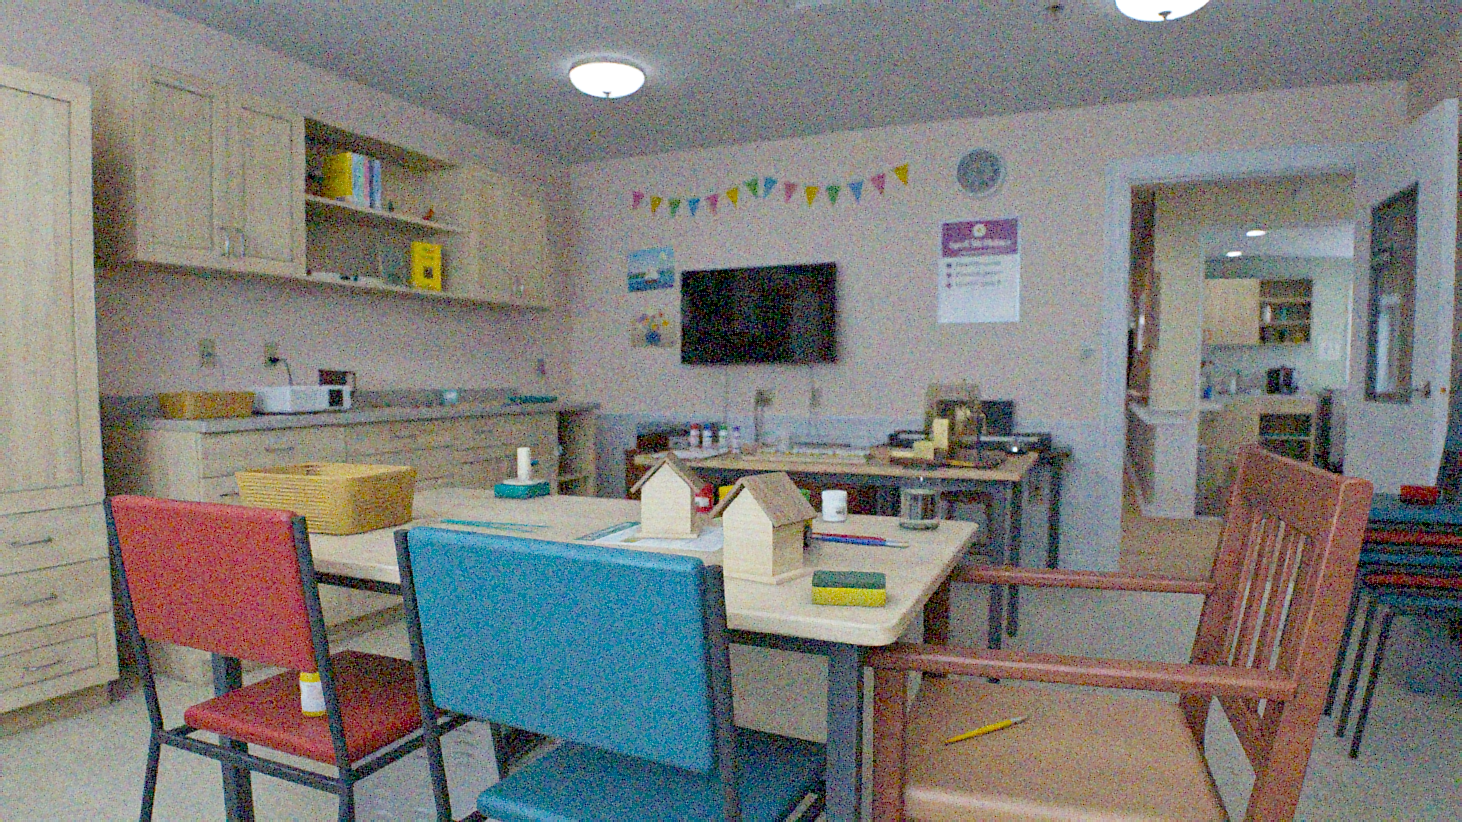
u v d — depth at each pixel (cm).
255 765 130.5
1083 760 124.7
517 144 503.9
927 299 470.2
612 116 451.6
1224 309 964.1
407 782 175.2
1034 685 283.5
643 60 370.8
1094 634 339.8
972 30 336.4
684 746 91.6
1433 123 295.0
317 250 374.7
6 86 217.2
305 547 116.3
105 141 276.9
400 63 368.2
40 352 230.5
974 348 462.1
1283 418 974.1
